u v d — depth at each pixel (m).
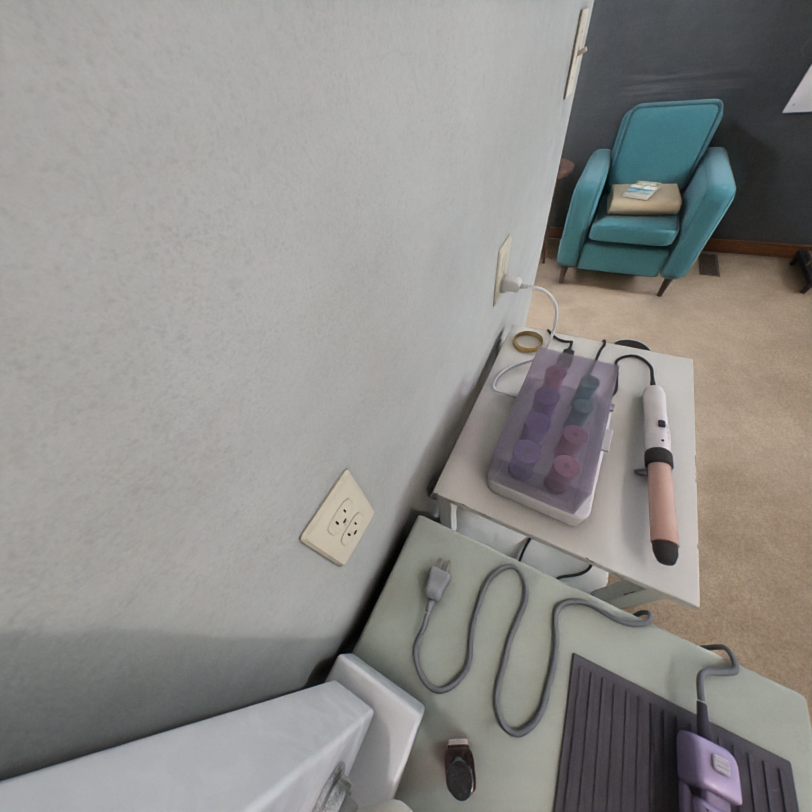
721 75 1.618
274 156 0.138
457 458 0.568
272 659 0.264
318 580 0.297
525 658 0.369
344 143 0.170
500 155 0.399
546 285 2.138
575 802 0.298
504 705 0.347
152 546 0.141
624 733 0.320
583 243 1.864
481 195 0.381
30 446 0.097
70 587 0.117
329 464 0.254
